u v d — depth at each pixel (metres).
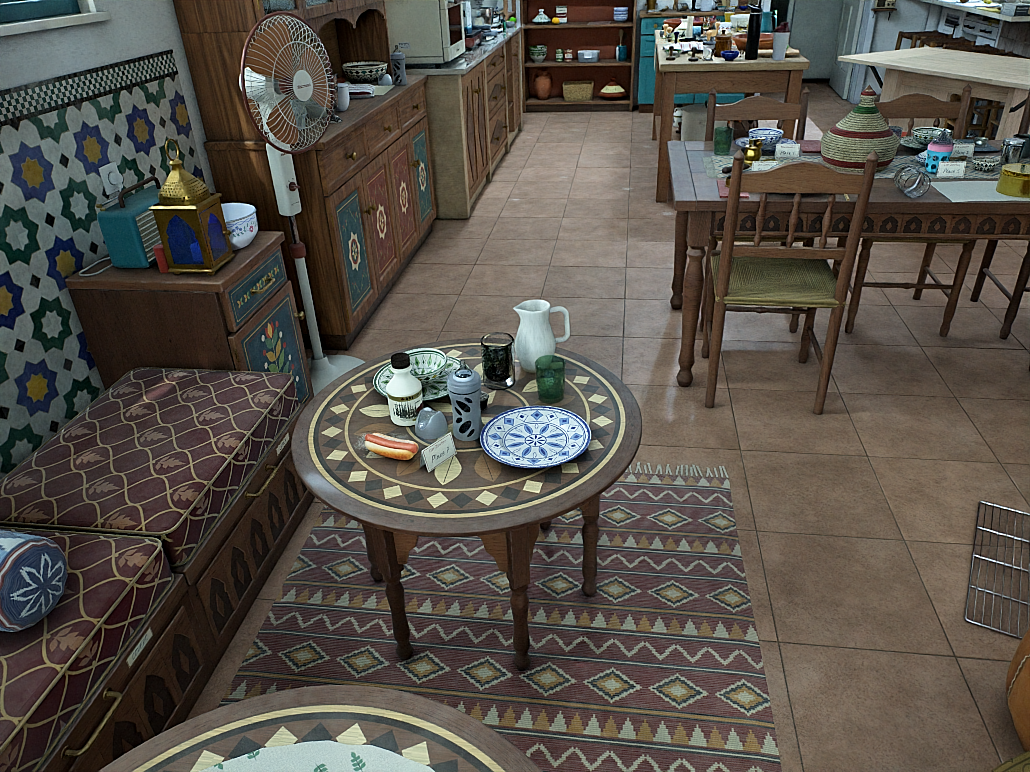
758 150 2.778
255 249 2.315
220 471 1.796
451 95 4.345
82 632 1.376
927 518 2.195
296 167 2.832
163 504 1.676
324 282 3.068
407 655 1.801
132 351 2.250
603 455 1.584
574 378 1.866
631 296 3.623
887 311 3.386
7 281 1.957
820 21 8.159
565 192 5.151
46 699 1.273
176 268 2.134
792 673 1.753
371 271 3.399
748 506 2.268
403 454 1.563
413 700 1.086
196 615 1.725
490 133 5.394
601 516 2.243
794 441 2.548
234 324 2.182
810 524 2.190
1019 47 5.502
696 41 5.029
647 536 2.161
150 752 1.029
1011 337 3.134
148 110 2.498
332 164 2.915
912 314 3.351
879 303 3.460
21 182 1.988
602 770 1.558
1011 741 1.589
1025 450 2.461
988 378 2.858
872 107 2.606
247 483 1.923
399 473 1.555
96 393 2.306
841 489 2.323
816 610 1.912
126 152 2.397
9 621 1.308
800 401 2.764
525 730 1.643
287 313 2.520
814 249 2.388
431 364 1.887
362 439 1.667
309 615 1.948
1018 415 2.637
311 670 1.799
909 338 3.158
